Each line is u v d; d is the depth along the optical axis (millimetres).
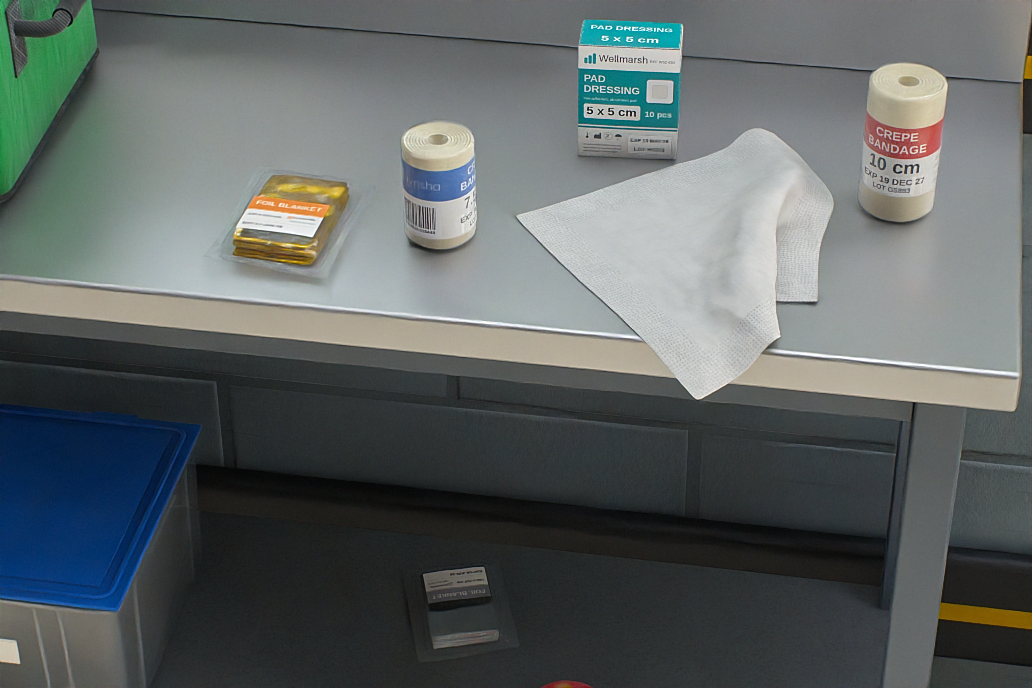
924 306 1561
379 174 1701
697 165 1704
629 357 1546
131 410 2219
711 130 1746
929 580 1654
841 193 1674
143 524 1941
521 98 1786
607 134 1704
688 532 2155
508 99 1785
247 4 1877
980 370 1505
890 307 1561
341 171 1704
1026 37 1772
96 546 1920
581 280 1587
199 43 1860
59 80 1745
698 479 2149
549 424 2139
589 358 1552
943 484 1601
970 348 1523
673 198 1669
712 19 1810
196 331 1644
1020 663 2177
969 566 2119
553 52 1843
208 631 2063
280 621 2072
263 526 2176
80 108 1780
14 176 1665
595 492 2179
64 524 1943
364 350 1627
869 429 2076
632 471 2155
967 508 2111
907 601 1670
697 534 2154
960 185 1681
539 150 1725
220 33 1873
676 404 2098
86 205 1671
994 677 2228
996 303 1563
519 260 1610
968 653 2181
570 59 1834
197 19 1892
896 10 1778
